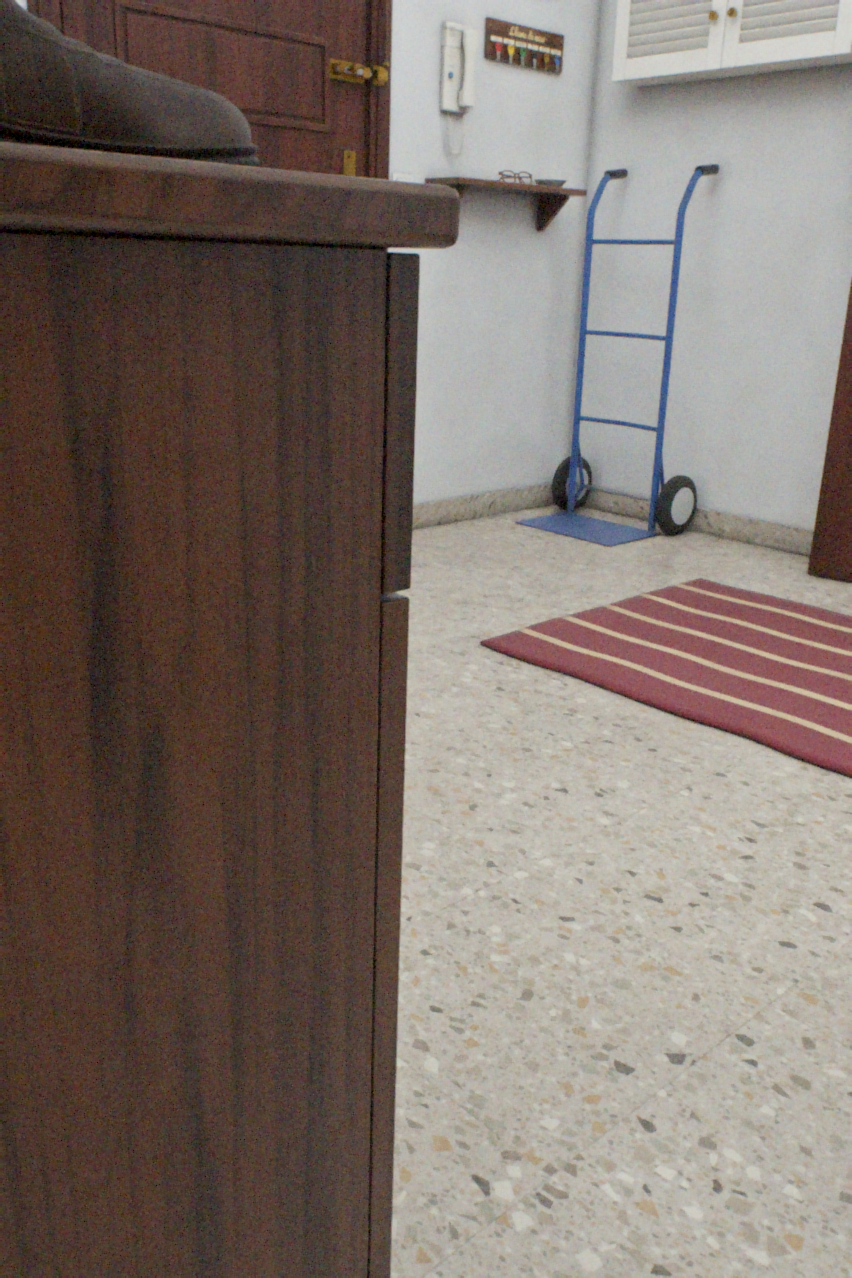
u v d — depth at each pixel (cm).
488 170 344.2
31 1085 43.4
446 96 322.8
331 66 296.1
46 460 37.2
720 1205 102.2
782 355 335.9
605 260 377.1
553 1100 114.4
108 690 41.2
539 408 389.0
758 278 336.7
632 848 165.0
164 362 39.3
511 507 390.6
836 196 314.2
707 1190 103.8
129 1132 47.5
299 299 42.5
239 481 42.8
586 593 294.9
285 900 50.4
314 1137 56.2
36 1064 43.3
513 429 382.6
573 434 378.2
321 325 43.5
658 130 352.2
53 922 42.2
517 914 147.2
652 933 143.9
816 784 187.8
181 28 265.3
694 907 150.1
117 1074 46.3
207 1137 50.9
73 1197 46.4
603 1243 97.8
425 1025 125.2
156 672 42.4
